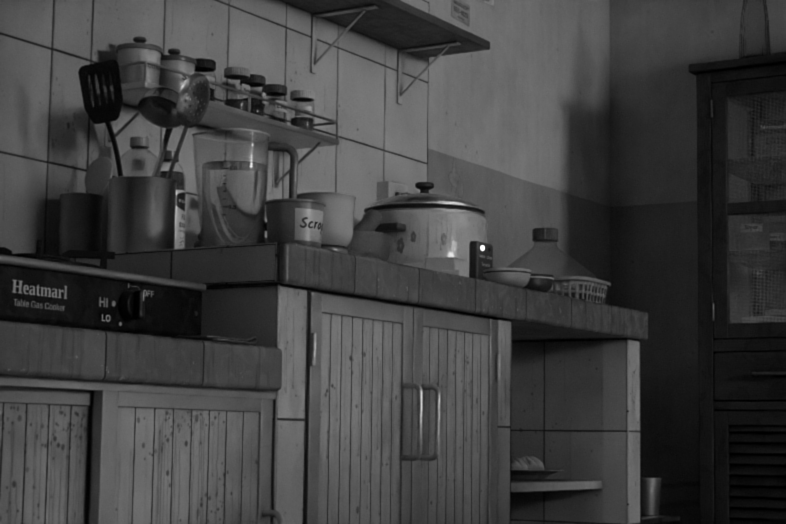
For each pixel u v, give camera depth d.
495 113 4.265
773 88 4.137
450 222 3.325
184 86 2.658
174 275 2.519
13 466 1.978
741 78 4.185
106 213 2.928
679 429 4.685
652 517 3.792
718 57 4.740
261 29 3.366
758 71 4.163
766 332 4.081
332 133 3.577
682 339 4.708
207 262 2.488
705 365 4.155
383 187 3.714
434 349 2.814
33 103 2.782
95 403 2.092
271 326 2.424
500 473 3.000
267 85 3.290
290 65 3.450
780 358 4.055
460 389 2.887
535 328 3.297
